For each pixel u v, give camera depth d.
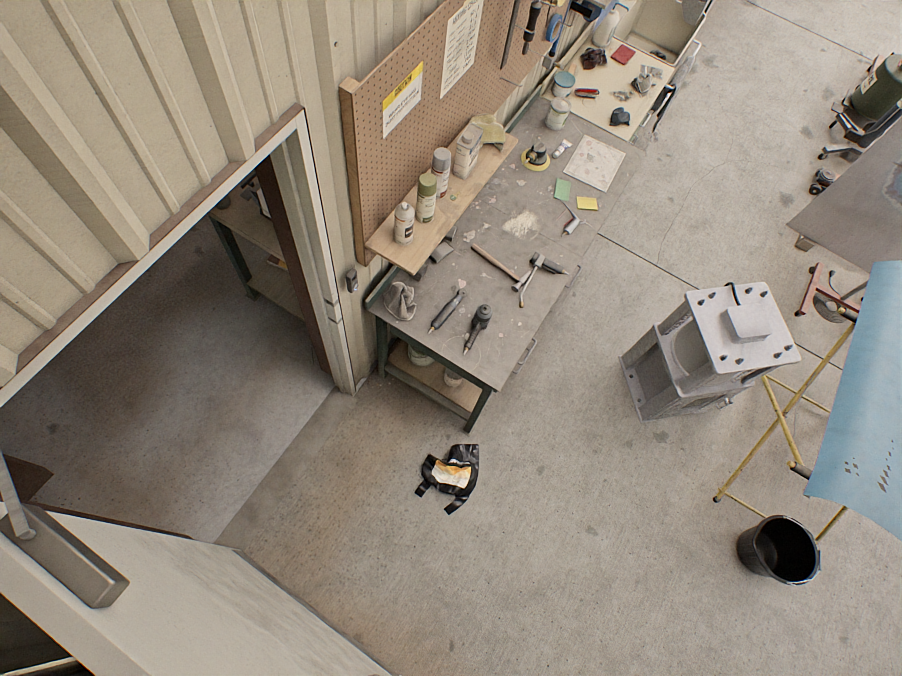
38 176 0.802
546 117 2.894
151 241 1.058
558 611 2.771
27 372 0.952
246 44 1.019
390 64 1.386
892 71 4.107
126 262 1.035
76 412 2.921
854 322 2.754
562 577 2.839
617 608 2.806
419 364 2.978
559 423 3.180
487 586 2.784
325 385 3.126
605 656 2.710
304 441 2.980
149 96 0.895
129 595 1.066
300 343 3.214
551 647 2.701
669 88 3.422
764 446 3.256
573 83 2.990
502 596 2.772
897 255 3.613
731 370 2.482
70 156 0.803
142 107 0.895
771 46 4.809
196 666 0.972
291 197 1.525
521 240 2.588
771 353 2.541
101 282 1.013
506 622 2.726
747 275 3.760
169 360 3.090
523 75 2.492
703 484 3.122
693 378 2.685
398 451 3.016
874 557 3.054
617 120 2.988
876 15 5.164
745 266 3.790
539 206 2.682
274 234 2.459
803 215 3.723
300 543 2.774
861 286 3.469
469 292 2.443
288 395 3.080
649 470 3.122
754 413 3.338
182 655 0.974
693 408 3.192
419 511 2.898
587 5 2.714
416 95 1.614
